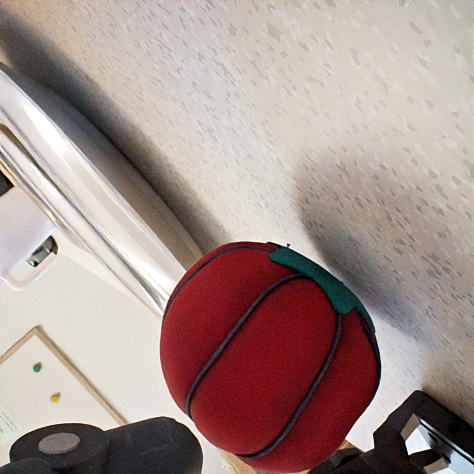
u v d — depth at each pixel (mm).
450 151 182
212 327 280
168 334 292
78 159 622
